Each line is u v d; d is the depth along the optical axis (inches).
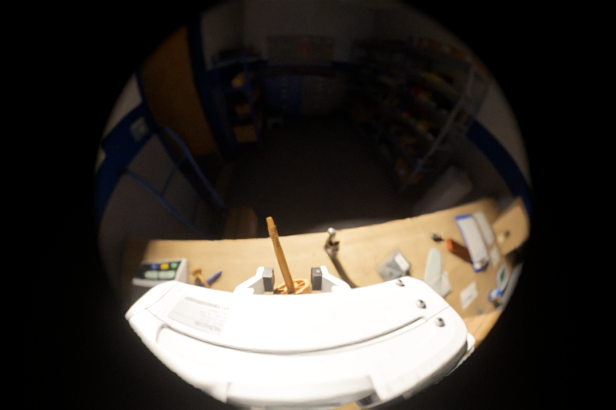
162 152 24.06
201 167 72.22
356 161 83.24
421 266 15.06
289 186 67.75
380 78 64.06
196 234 38.50
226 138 64.54
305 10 48.41
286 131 100.08
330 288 4.09
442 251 16.23
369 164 82.70
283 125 103.76
